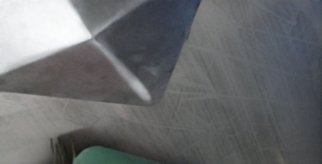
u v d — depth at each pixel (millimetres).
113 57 156
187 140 225
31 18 145
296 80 218
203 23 188
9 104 190
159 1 153
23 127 199
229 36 195
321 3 196
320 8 197
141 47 161
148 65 169
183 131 221
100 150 77
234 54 201
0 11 145
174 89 205
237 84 212
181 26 167
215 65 202
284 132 238
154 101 186
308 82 221
